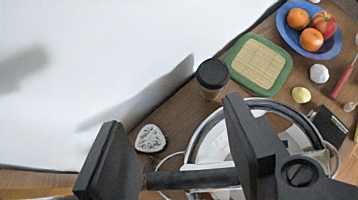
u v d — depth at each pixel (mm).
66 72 234
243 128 61
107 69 288
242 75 496
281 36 537
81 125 344
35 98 224
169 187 227
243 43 525
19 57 171
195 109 488
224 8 386
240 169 71
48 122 273
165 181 230
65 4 169
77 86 267
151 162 356
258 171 52
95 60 257
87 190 55
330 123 426
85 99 301
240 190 274
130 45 285
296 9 500
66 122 306
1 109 193
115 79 320
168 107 494
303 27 508
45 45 186
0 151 231
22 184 252
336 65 498
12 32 148
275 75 491
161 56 365
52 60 206
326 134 419
